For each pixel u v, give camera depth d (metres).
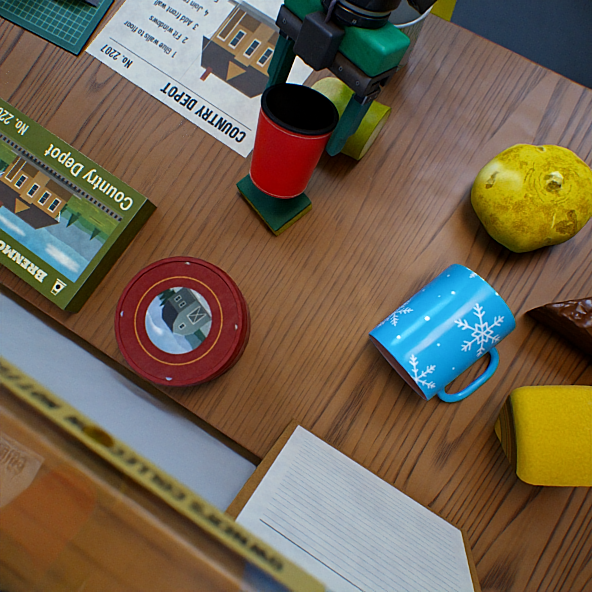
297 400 0.616
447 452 0.591
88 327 0.654
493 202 0.560
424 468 0.591
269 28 0.690
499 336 0.533
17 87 0.714
